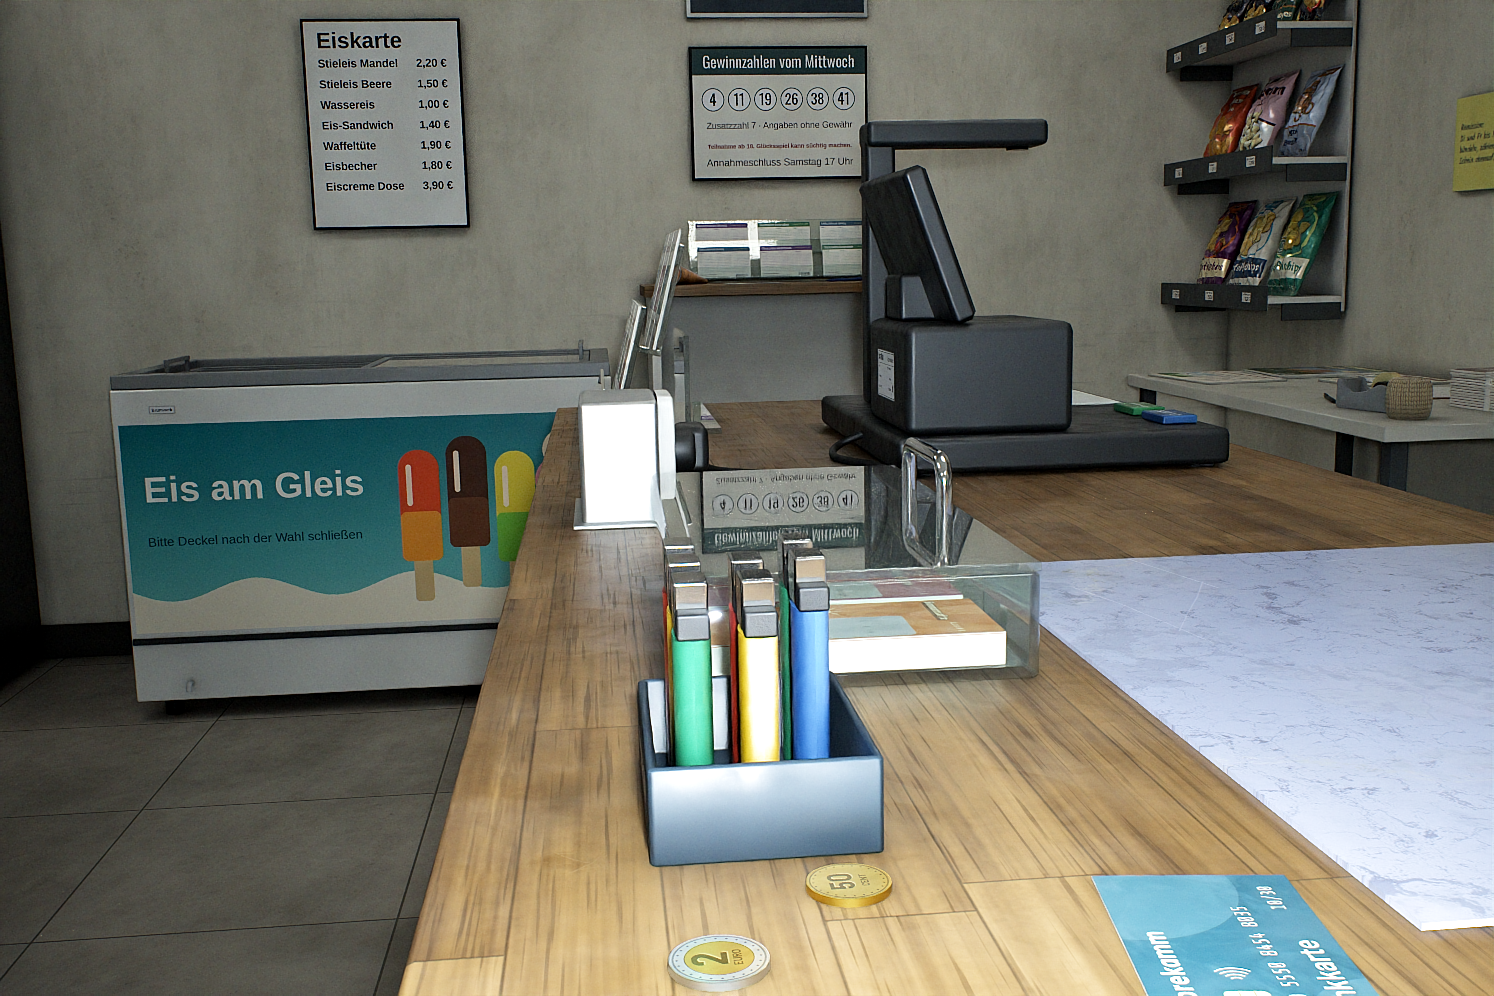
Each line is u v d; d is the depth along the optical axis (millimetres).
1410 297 3432
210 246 4083
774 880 414
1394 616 687
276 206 4085
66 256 4046
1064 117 4284
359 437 3540
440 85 4062
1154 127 4317
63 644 4202
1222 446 1186
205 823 2918
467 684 3664
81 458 4134
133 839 2843
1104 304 4384
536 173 4147
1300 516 964
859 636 608
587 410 967
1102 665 616
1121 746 520
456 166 4100
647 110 4153
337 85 4033
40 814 2986
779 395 4293
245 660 3594
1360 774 481
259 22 4006
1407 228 3434
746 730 432
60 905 2551
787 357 4278
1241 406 2983
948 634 609
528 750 529
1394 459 2471
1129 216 4351
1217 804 464
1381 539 882
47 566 4170
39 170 4004
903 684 602
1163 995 343
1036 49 4245
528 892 409
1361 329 3658
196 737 3461
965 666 612
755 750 429
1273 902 391
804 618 455
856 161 4218
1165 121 4318
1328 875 409
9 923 2484
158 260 4073
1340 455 3661
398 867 2682
